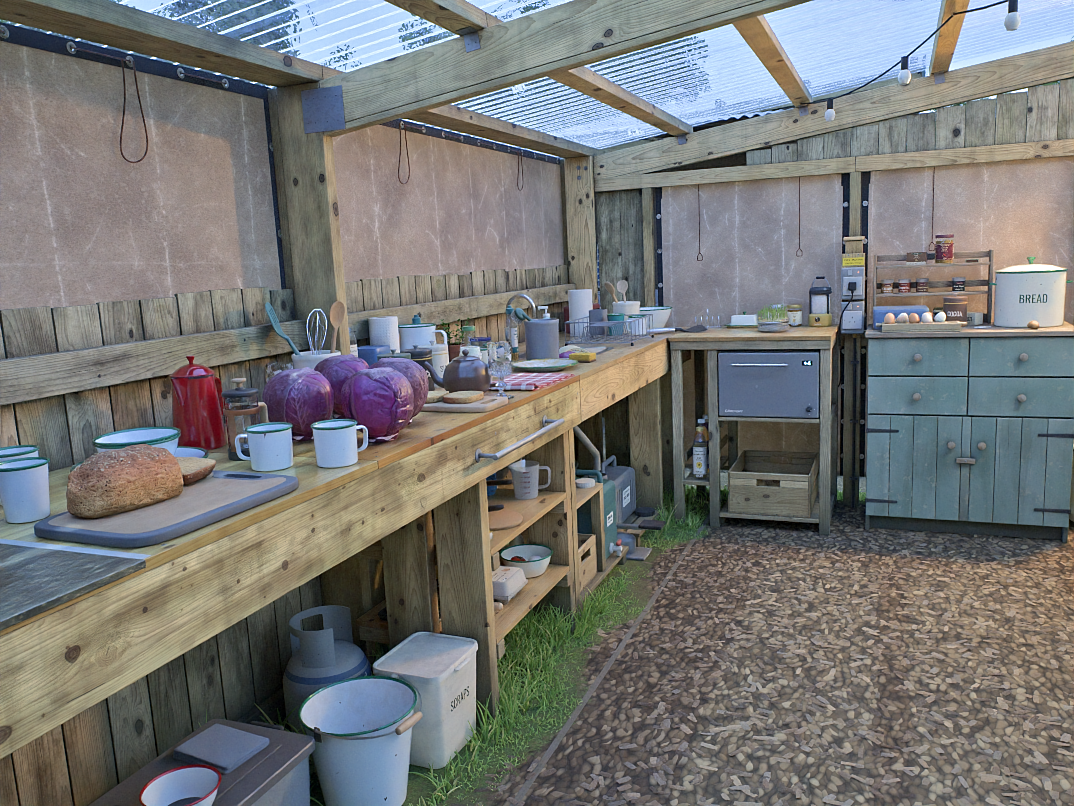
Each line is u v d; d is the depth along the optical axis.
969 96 3.925
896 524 3.971
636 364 3.585
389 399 1.908
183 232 2.220
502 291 3.941
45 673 1.093
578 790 2.149
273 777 1.836
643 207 4.557
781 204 4.352
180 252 2.211
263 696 2.483
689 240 4.551
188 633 1.315
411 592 2.482
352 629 2.711
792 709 2.476
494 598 2.684
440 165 3.455
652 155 4.494
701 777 2.175
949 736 2.304
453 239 3.570
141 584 1.230
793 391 3.881
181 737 2.198
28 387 1.745
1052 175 3.905
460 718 2.334
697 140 4.398
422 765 2.278
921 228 4.137
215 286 2.326
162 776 1.756
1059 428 3.614
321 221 2.497
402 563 2.476
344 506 1.684
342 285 2.545
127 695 2.039
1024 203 3.964
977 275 4.085
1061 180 3.895
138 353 1.997
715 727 2.402
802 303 4.397
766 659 2.780
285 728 2.369
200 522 1.368
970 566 3.484
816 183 4.274
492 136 3.682
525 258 4.261
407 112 2.345
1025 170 3.939
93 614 1.157
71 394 1.884
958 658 2.728
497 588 2.679
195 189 2.255
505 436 2.377
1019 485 3.709
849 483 4.334
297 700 2.348
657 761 2.252
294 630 2.356
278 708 2.508
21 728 1.064
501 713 2.480
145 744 2.092
